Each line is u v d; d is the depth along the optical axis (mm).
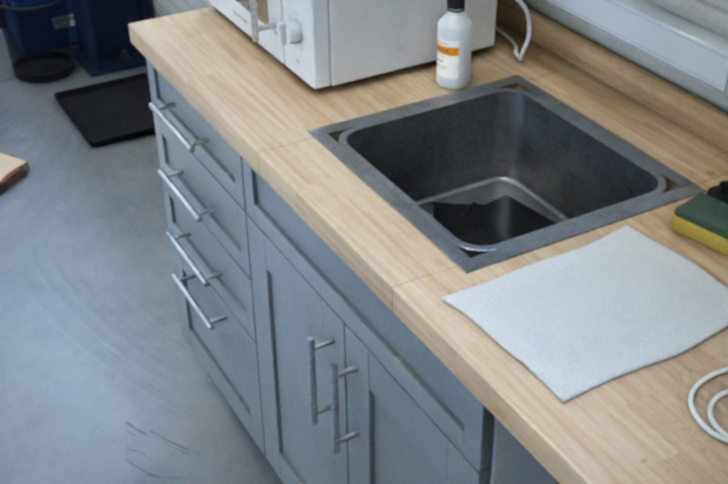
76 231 3160
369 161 1761
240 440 2441
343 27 1781
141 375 2629
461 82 1835
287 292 1800
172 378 2619
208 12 2135
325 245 1619
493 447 1353
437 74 1847
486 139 1862
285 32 1794
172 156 2200
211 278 2085
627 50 1821
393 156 1781
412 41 1862
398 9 1817
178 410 2525
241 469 2368
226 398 2321
